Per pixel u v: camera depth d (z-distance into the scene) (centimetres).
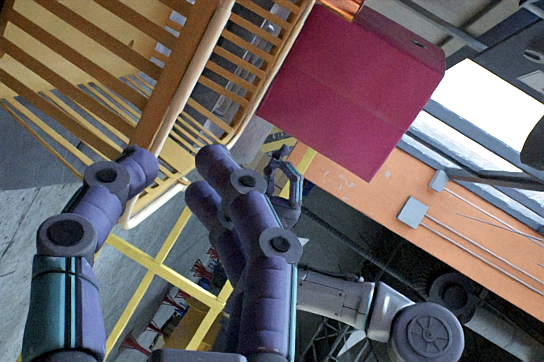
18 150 25.3
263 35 30.3
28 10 19.3
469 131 299.1
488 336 673.6
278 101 105.5
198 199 15.4
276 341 10.6
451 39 170.3
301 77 102.1
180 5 15.0
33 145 26.5
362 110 101.4
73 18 16.3
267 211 13.4
